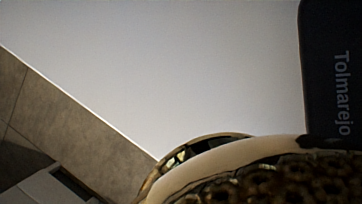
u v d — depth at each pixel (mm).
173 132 178
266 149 59
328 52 119
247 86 159
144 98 179
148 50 172
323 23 118
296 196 50
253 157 57
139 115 182
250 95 159
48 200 1327
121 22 173
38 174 1400
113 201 1477
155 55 171
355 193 51
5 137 1607
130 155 1391
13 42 199
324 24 118
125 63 178
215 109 167
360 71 117
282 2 145
